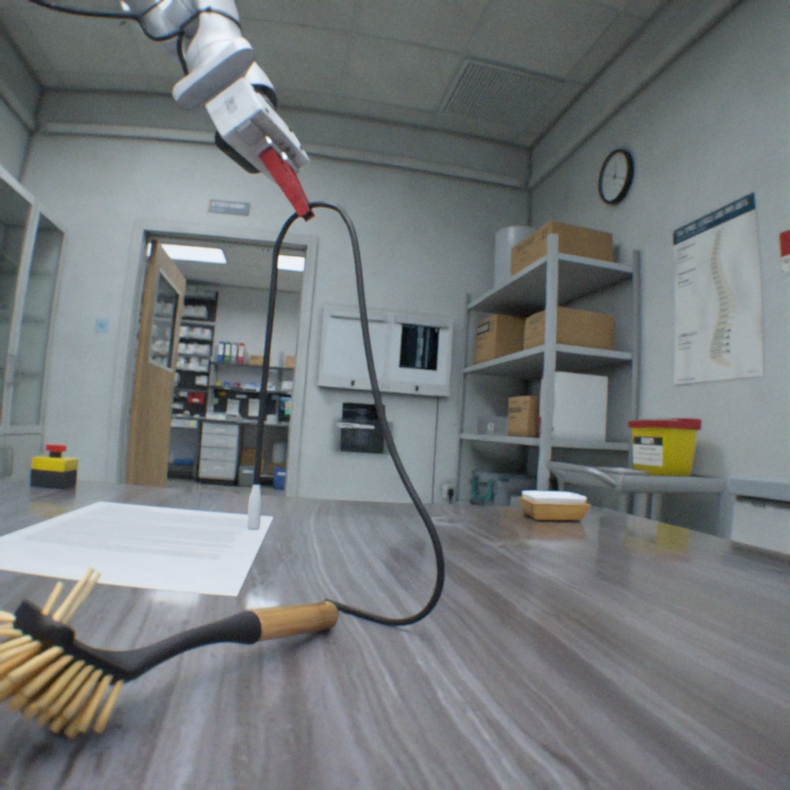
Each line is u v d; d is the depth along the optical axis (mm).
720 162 1782
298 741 243
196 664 316
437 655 366
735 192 1710
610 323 2342
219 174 3156
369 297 3287
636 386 2252
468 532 862
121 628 354
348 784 211
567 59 2573
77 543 564
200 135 3108
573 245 2380
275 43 2630
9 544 513
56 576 441
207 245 6224
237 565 562
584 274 2397
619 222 2475
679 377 1987
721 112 1761
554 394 2299
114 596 417
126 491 978
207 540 662
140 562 527
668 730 254
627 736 252
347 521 892
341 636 391
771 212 1543
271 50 2690
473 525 932
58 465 914
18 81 2649
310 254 3222
